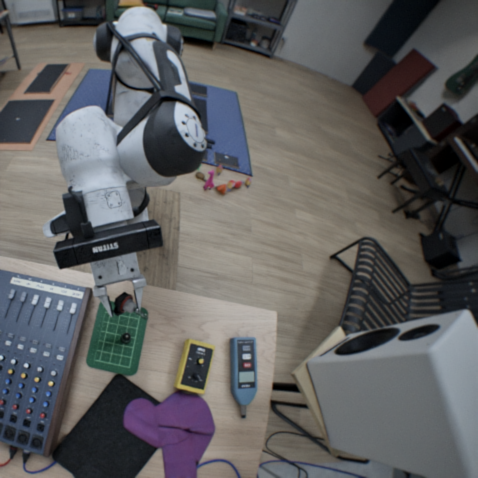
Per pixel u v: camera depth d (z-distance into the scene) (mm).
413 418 240
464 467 155
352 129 2128
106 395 563
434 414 206
